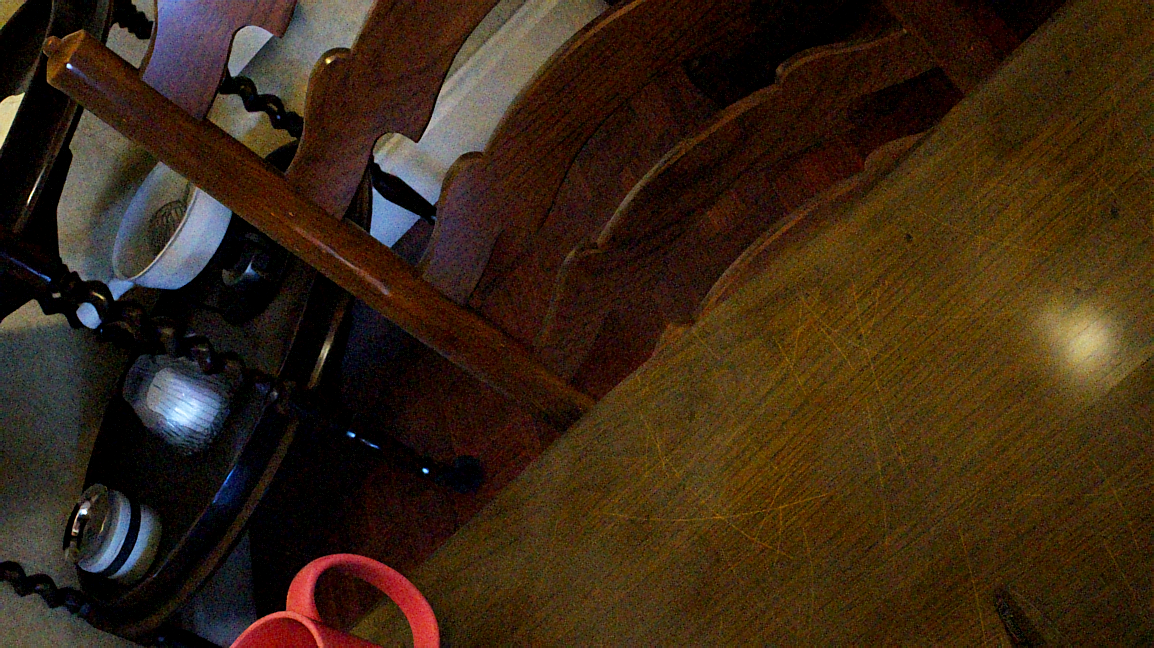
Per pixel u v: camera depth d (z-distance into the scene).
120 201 2.096
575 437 0.587
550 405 0.909
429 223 2.037
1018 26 1.550
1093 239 0.452
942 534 0.445
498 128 0.819
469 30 0.775
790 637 0.468
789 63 0.816
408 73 0.783
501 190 0.837
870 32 1.717
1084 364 0.435
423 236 2.223
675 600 0.511
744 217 1.729
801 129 0.845
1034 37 0.508
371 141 0.798
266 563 2.131
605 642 0.525
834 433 0.494
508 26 2.067
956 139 0.513
